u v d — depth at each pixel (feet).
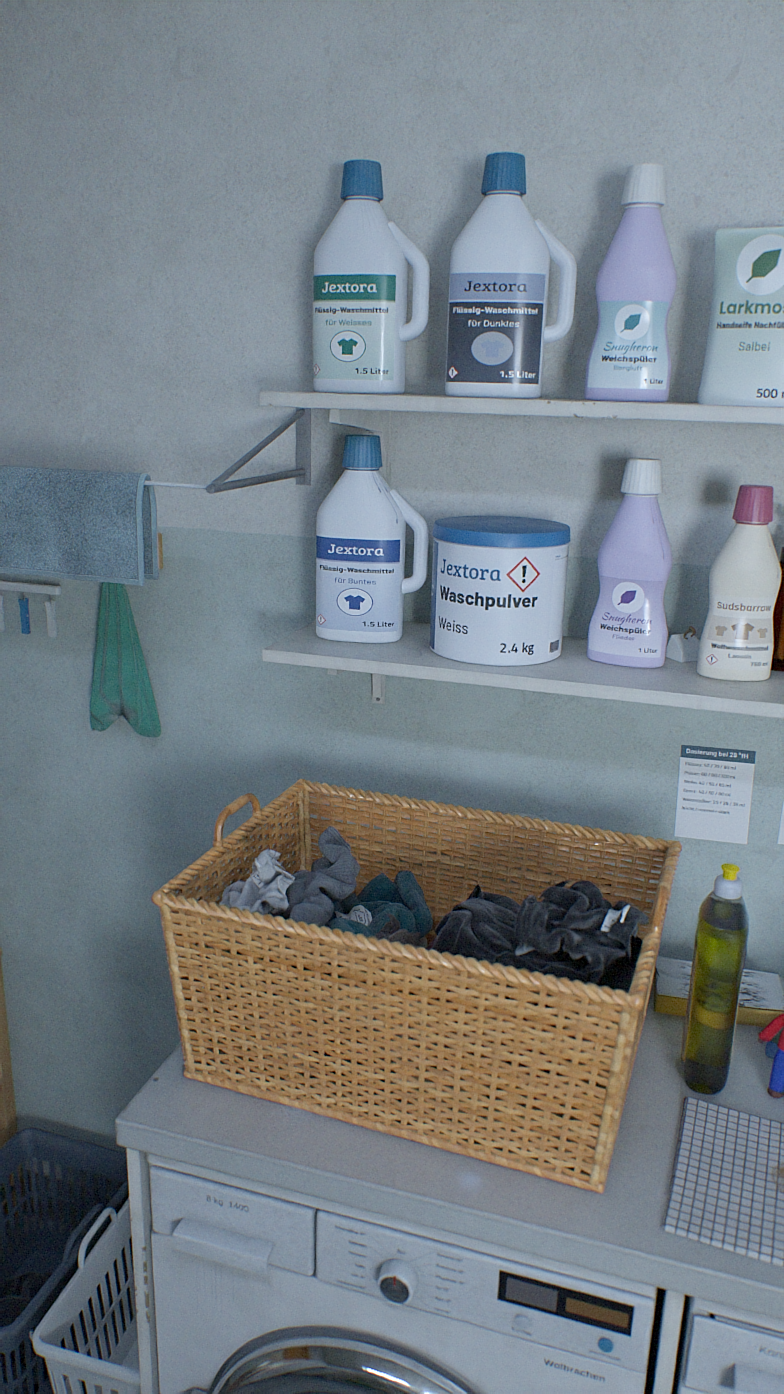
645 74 4.316
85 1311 5.790
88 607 5.849
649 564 4.381
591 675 4.385
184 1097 4.112
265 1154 3.821
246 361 5.175
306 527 5.322
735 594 4.253
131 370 5.374
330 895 4.218
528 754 5.298
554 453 4.848
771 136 4.242
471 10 4.445
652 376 4.188
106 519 4.525
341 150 4.762
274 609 5.504
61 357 5.473
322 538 4.723
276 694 5.641
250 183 4.927
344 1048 3.879
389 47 4.582
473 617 4.447
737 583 4.234
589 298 4.618
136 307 5.271
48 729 6.167
